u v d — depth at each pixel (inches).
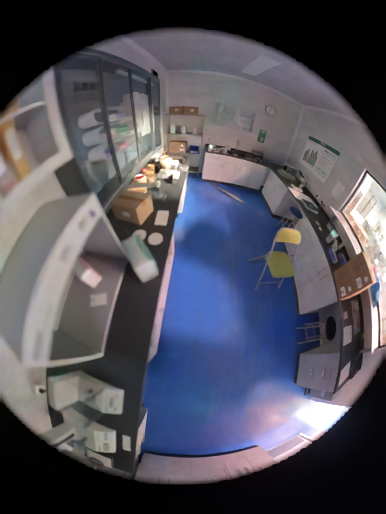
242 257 75.27
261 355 46.20
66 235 13.48
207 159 97.72
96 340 23.18
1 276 8.79
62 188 22.92
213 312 59.34
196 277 68.78
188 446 17.69
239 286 65.96
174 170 60.52
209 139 96.39
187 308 60.50
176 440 20.96
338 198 39.18
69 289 29.07
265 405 29.10
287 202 78.80
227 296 63.33
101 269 32.67
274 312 57.35
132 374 20.75
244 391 36.80
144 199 38.72
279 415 21.49
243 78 30.90
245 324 55.48
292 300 59.83
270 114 55.12
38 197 16.54
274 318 55.63
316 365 24.74
